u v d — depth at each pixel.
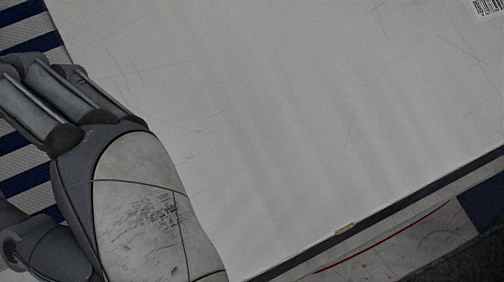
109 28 0.728
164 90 0.712
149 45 0.724
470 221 1.506
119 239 0.418
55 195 0.425
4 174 0.684
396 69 0.721
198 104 0.708
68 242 0.431
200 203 0.682
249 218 0.679
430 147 0.700
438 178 0.693
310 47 0.726
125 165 0.431
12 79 0.442
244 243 0.673
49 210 0.675
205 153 0.695
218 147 0.697
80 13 0.732
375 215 0.687
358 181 0.690
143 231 0.423
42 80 0.458
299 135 0.701
